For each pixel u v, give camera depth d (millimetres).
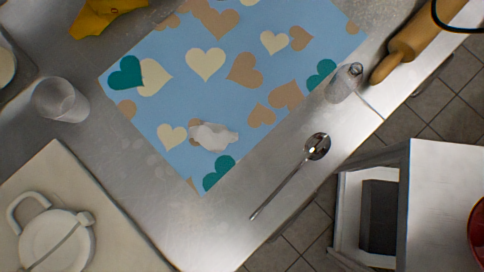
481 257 689
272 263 1354
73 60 603
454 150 737
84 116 574
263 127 580
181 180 566
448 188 723
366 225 1163
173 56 602
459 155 735
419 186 724
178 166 569
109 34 611
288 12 616
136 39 609
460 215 713
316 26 611
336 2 620
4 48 598
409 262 698
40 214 518
